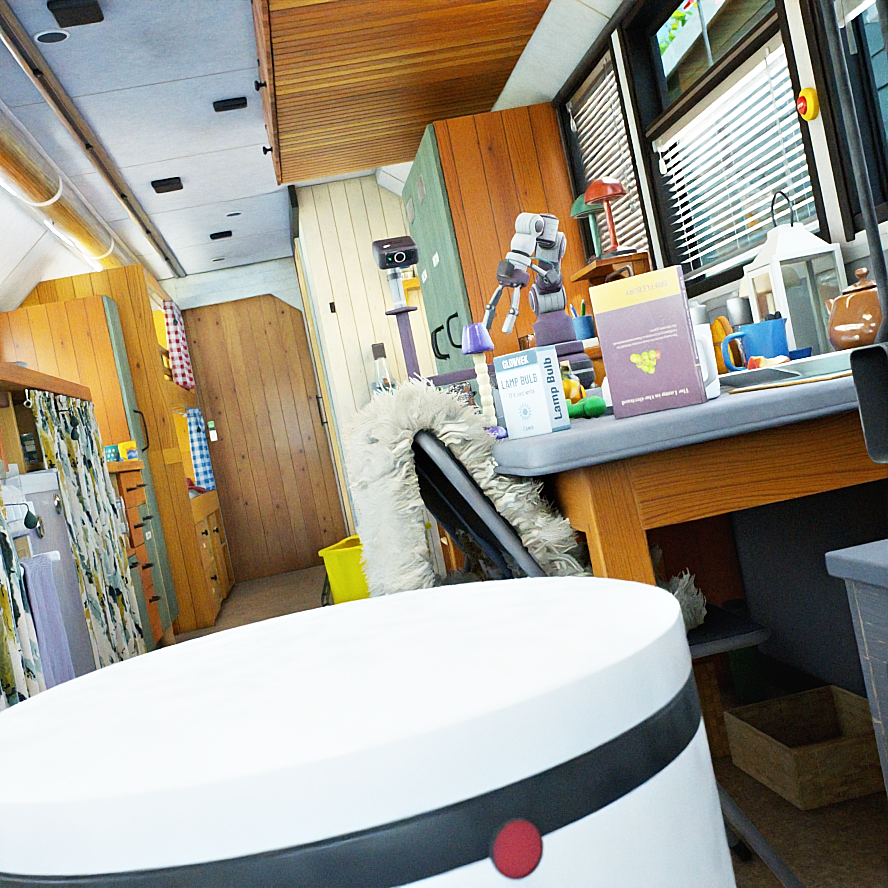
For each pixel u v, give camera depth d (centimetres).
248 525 834.3
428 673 46.4
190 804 41.1
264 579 829.4
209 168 548.1
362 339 627.5
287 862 40.9
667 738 48.8
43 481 339.9
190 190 583.2
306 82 360.4
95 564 404.0
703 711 254.4
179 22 364.7
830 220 224.5
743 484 136.3
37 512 326.8
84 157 489.4
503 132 396.7
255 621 621.1
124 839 41.7
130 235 659.4
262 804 40.9
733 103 265.4
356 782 41.2
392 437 152.8
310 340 786.1
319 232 625.7
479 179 395.6
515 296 224.9
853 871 187.2
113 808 41.7
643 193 328.0
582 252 399.2
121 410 593.6
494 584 66.0
